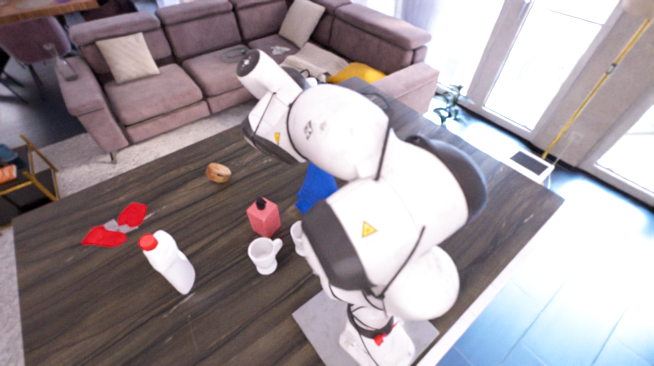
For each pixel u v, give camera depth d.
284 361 0.814
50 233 1.089
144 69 2.669
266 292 0.943
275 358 0.819
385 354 0.747
